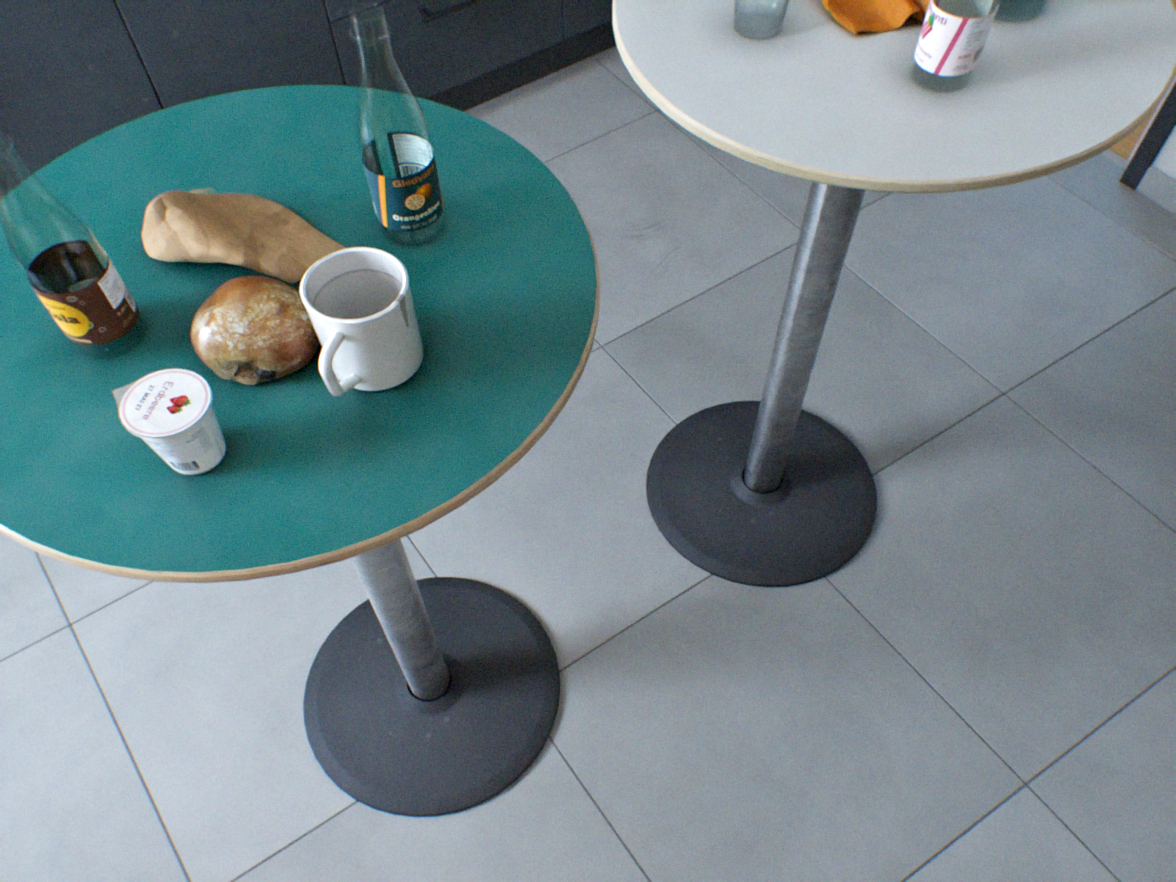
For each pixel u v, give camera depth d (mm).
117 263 955
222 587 1978
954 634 1887
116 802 1754
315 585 1975
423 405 854
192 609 1953
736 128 1043
